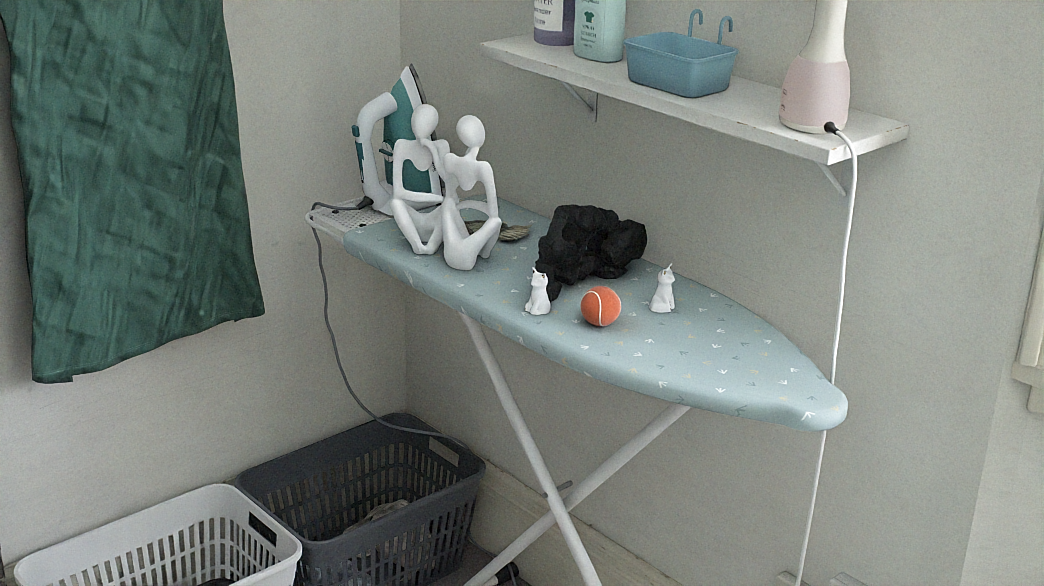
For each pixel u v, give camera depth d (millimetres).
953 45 1735
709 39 2050
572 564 2657
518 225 2350
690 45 1992
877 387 1980
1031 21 1645
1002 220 1748
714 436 2276
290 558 2442
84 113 2182
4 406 2337
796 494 2165
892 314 1924
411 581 2739
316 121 2593
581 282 2147
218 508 2673
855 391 2014
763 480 2214
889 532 2036
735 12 1997
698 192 2153
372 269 2818
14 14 2030
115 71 2173
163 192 2304
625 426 2451
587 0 2057
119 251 2303
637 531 2506
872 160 1879
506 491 2779
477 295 2090
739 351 1932
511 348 2657
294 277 2683
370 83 2653
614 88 1967
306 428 2839
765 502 2224
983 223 1771
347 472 2892
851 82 1871
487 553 2855
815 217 1984
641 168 2239
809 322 2047
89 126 2194
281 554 2541
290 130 2558
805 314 2049
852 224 1936
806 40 1911
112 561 2544
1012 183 1723
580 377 2514
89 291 2263
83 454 2480
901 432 1968
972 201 1775
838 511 2105
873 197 1895
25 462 2402
